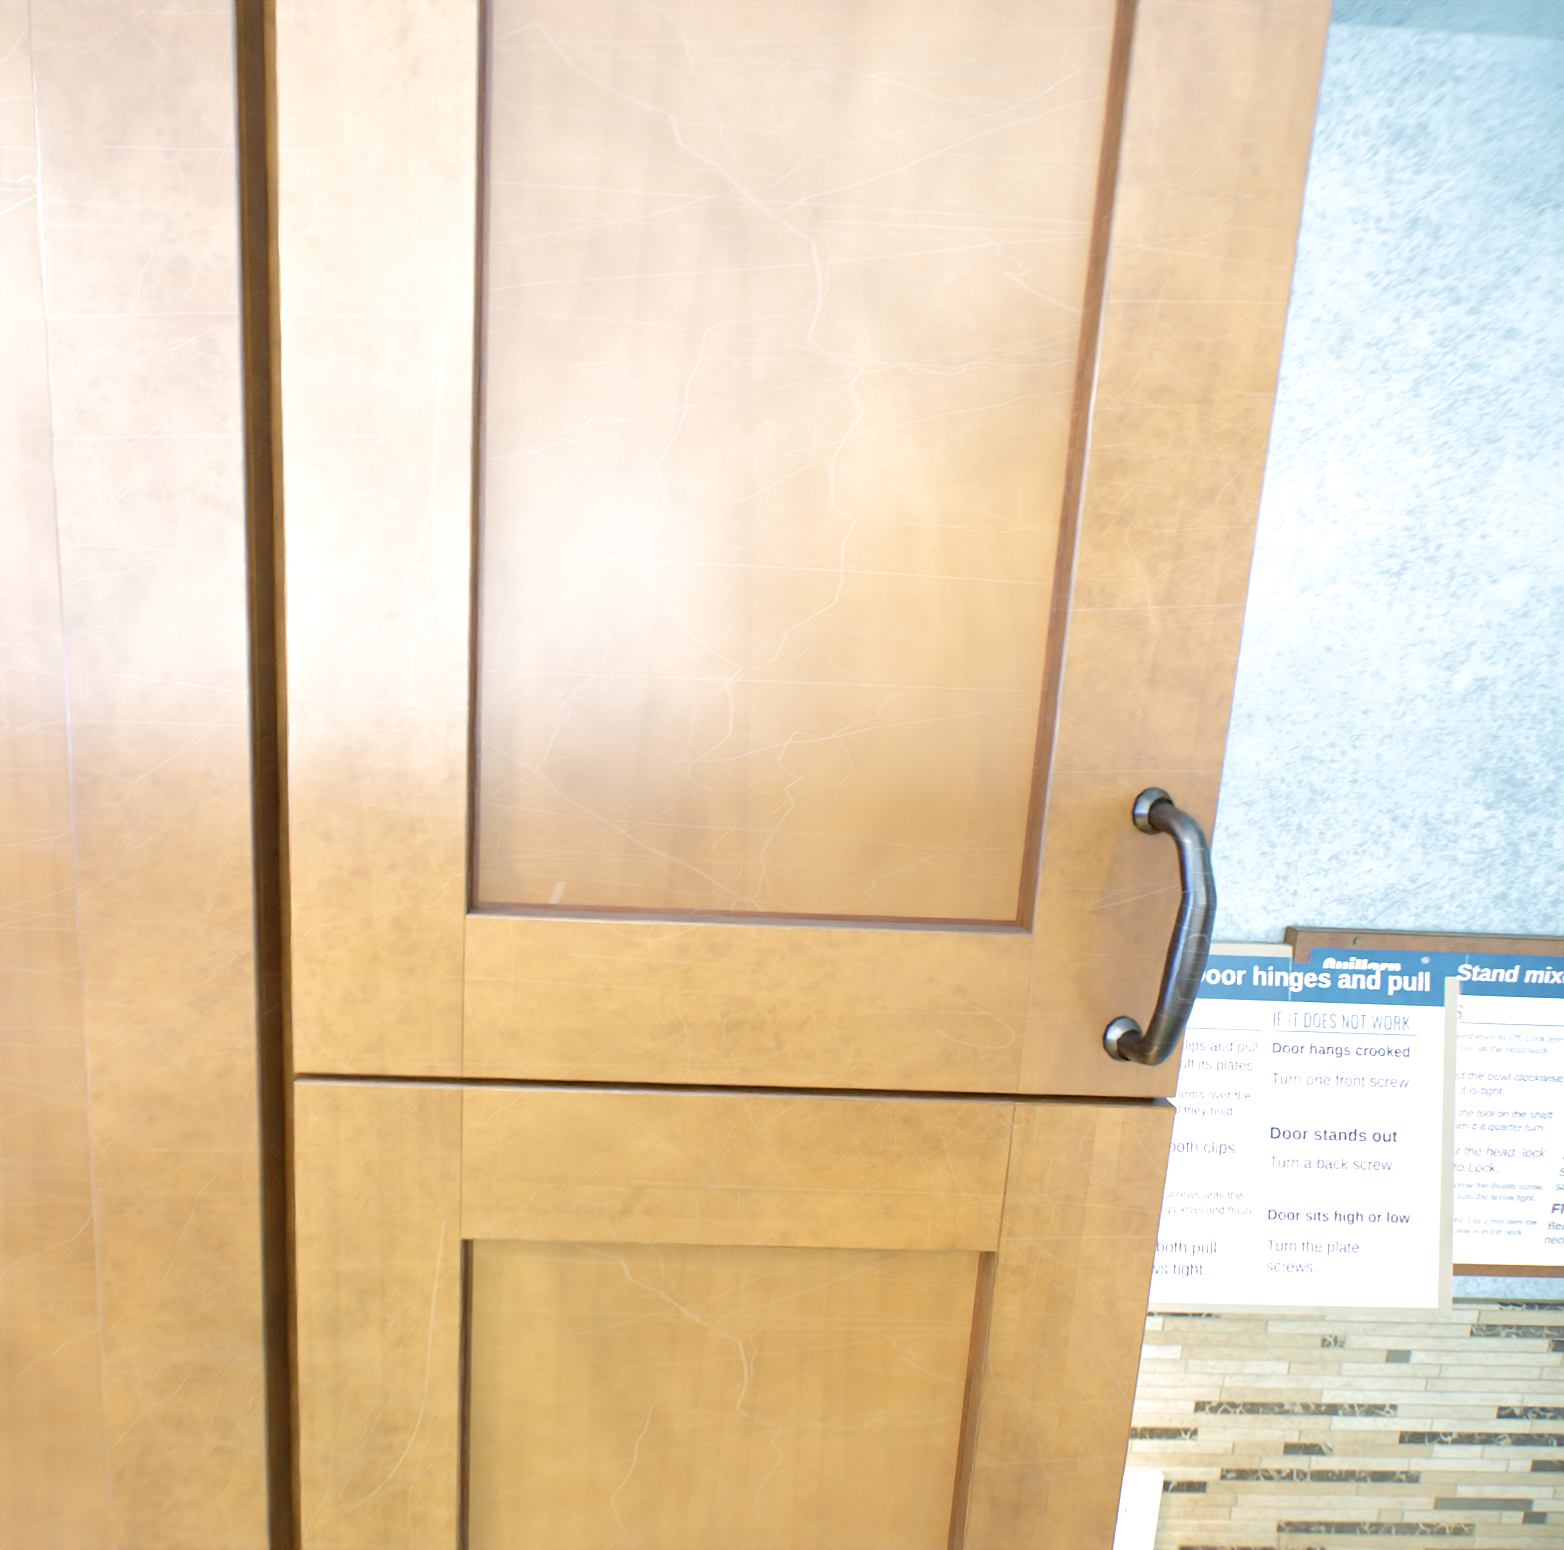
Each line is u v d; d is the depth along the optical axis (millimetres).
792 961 293
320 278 257
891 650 286
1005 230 268
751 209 265
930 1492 334
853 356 272
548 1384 323
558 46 257
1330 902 641
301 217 255
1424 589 608
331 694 276
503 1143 300
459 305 259
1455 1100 636
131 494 265
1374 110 561
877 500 279
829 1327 322
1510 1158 660
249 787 279
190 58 248
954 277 269
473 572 273
